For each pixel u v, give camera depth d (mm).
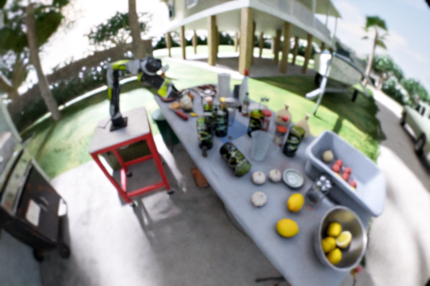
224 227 1055
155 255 842
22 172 425
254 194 476
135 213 1114
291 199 430
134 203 1143
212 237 989
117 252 797
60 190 1139
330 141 614
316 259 280
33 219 398
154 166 1577
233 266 797
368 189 413
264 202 455
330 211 322
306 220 399
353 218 282
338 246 266
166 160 1653
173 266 789
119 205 1155
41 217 508
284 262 300
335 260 224
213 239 976
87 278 513
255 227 406
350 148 516
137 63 468
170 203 1226
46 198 682
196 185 1380
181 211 1168
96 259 688
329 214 335
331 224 331
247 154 674
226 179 565
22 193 384
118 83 667
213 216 1136
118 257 765
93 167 1513
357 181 479
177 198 1270
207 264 816
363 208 294
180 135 798
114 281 588
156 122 1624
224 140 754
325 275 225
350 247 239
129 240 905
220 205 1218
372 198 337
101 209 1085
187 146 726
